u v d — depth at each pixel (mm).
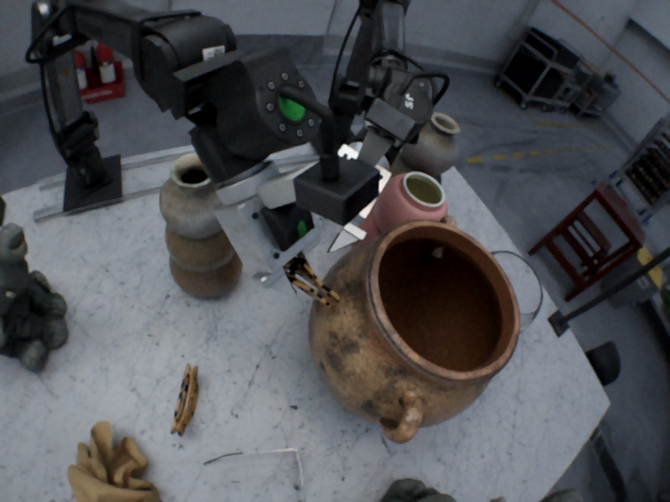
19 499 233
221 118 213
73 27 224
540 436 536
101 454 305
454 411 335
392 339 297
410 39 2884
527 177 2638
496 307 400
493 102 3483
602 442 1321
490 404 559
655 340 1966
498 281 390
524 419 553
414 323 571
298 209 271
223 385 466
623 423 1420
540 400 587
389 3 455
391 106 267
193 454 391
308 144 846
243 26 2050
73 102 400
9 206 495
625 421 1432
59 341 392
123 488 294
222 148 236
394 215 506
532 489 464
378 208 530
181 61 196
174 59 191
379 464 453
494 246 819
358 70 665
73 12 211
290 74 207
